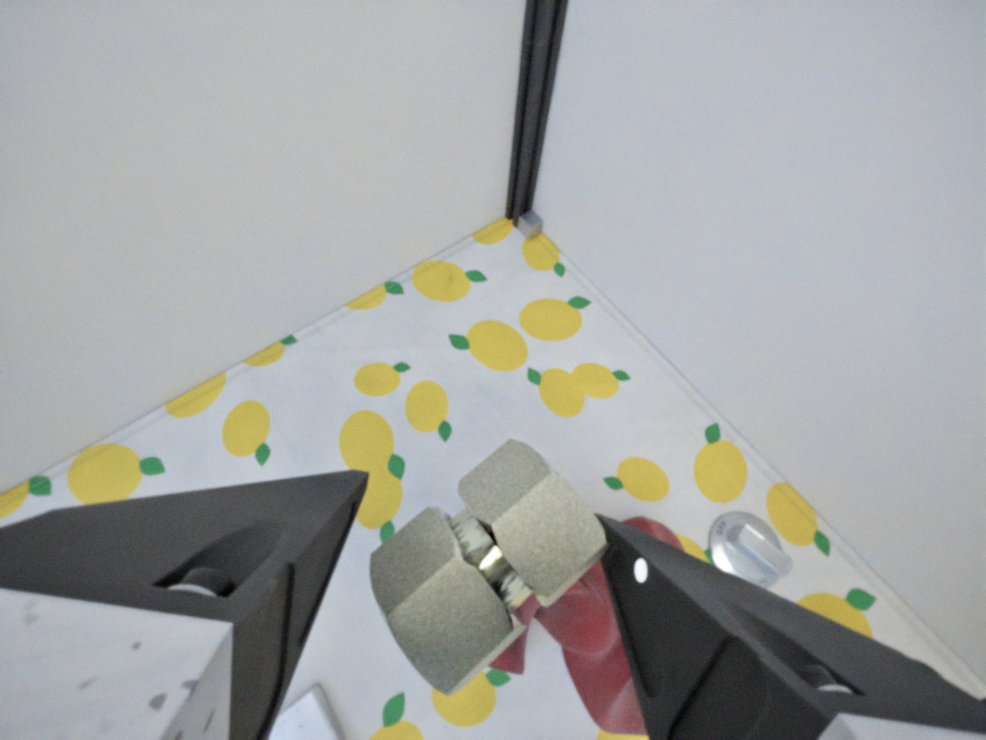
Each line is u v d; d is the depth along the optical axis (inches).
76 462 12.32
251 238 10.44
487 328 14.58
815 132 7.35
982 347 7.09
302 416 13.11
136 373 11.49
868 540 11.43
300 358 13.89
